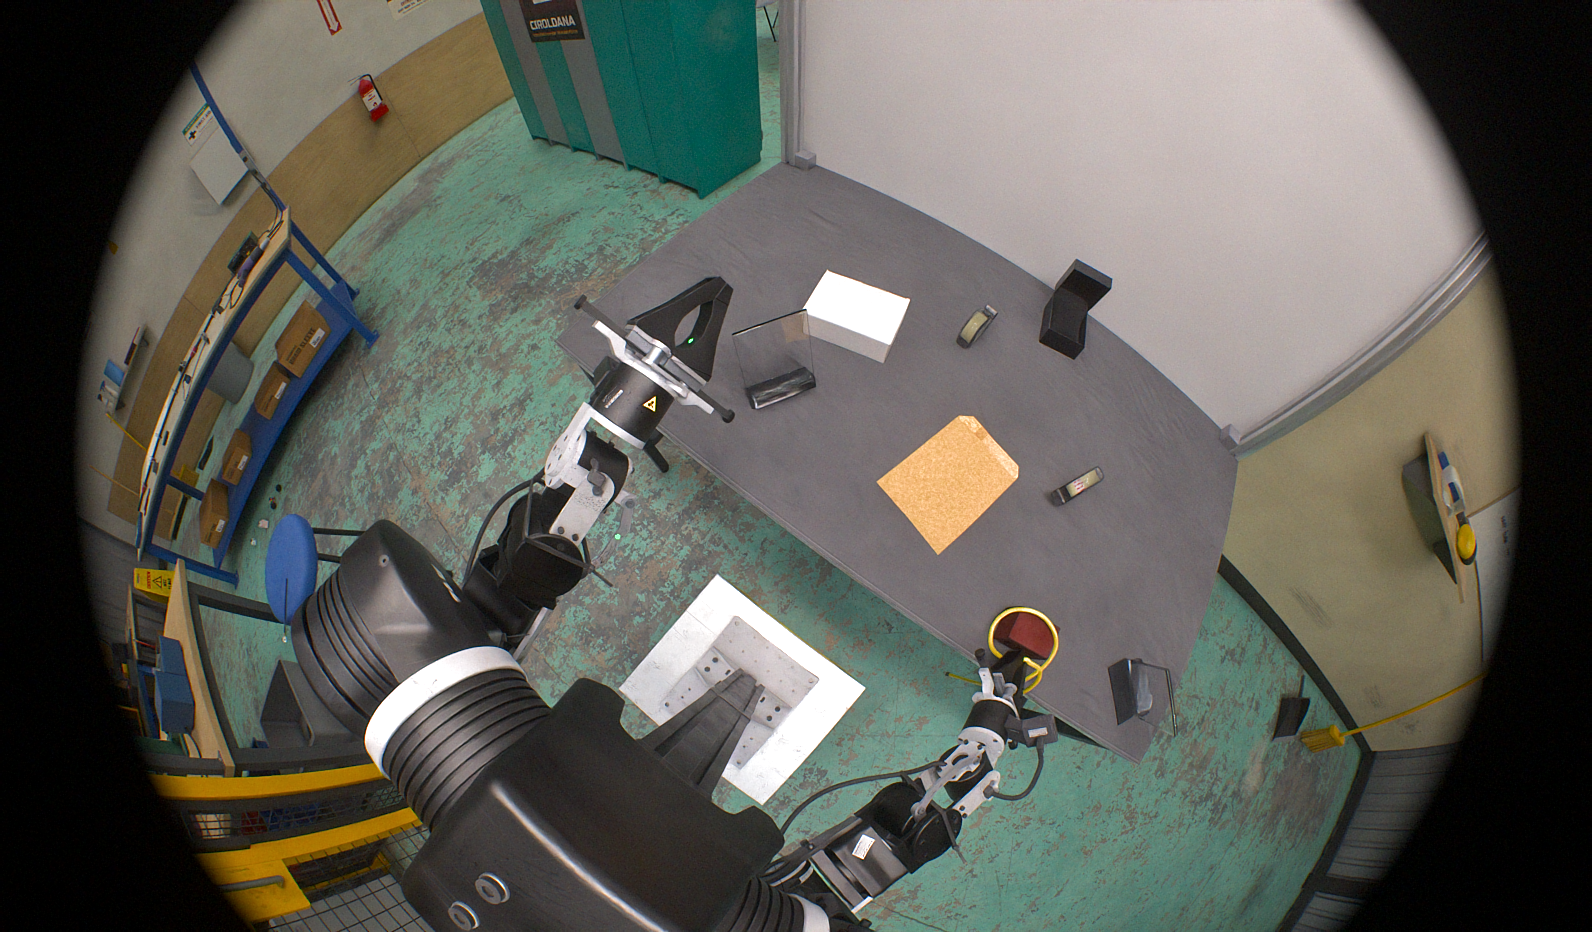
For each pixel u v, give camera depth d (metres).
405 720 0.111
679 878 0.107
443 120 2.375
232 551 1.185
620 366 0.346
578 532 0.332
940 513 0.647
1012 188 0.701
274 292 1.778
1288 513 0.847
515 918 0.070
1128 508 0.651
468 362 1.607
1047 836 0.972
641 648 1.233
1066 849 0.941
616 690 1.181
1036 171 0.637
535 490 1.406
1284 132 0.234
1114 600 0.595
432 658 0.136
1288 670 1.071
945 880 0.939
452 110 2.377
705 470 1.439
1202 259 0.515
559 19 1.203
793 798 1.071
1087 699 0.538
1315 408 0.447
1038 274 0.822
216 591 0.510
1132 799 0.984
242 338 1.613
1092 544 0.630
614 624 1.256
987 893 0.902
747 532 1.369
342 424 1.505
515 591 0.316
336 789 0.478
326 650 0.111
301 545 0.689
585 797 0.120
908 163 0.806
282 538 0.687
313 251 1.382
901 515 0.650
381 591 0.135
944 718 1.159
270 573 0.644
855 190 0.919
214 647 0.904
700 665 0.782
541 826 0.090
